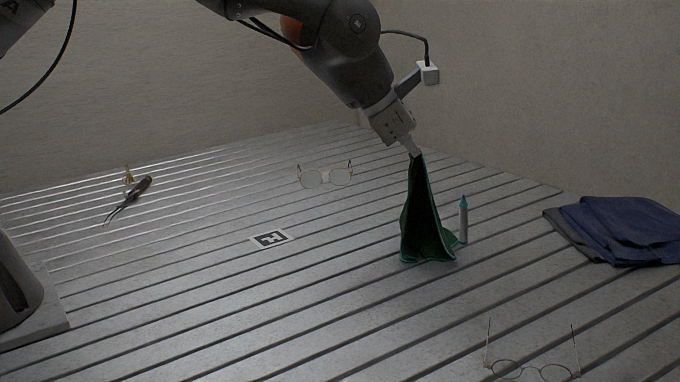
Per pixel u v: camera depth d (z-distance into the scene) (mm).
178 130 2423
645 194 1668
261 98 2571
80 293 1067
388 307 952
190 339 908
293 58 2599
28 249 1261
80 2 2123
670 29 1500
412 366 810
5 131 2108
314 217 1311
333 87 1005
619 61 1638
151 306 1007
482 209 1286
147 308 1002
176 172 1682
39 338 937
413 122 1021
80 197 1542
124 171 1725
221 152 1833
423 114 2425
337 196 1419
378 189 1443
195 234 1271
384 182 1485
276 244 1197
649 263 1016
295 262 1119
